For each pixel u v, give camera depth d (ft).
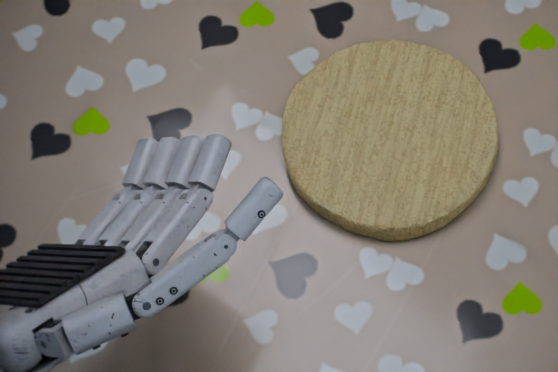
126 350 2.614
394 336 2.609
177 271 2.013
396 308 2.638
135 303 2.011
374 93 2.821
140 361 2.602
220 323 2.635
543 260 2.677
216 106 2.883
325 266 2.688
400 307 2.638
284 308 2.646
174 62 2.942
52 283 2.117
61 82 2.927
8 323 2.047
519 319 2.617
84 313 2.004
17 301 2.105
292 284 2.671
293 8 3.003
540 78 2.889
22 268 2.262
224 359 2.598
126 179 2.455
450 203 2.687
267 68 2.926
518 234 2.707
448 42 2.943
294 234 2.725
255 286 2.672
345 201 2.699
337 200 2.701
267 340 2.614
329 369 2.580
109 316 1.999
